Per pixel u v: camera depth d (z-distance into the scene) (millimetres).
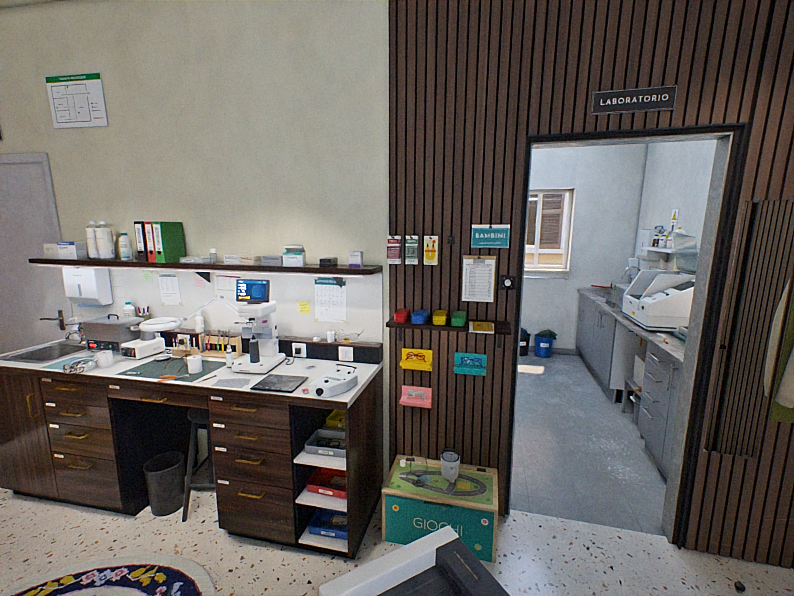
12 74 2542
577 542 2104
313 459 1883
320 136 2151
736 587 1842
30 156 2611
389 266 2160
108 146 2477
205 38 2203
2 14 2478
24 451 2297
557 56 1798
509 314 2056
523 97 1860
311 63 2091
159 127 2370
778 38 1615
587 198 4861
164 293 2568
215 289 2472
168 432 2484
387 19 1965
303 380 1950
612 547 2076
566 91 1814
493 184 1979
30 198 2695
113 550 2051
